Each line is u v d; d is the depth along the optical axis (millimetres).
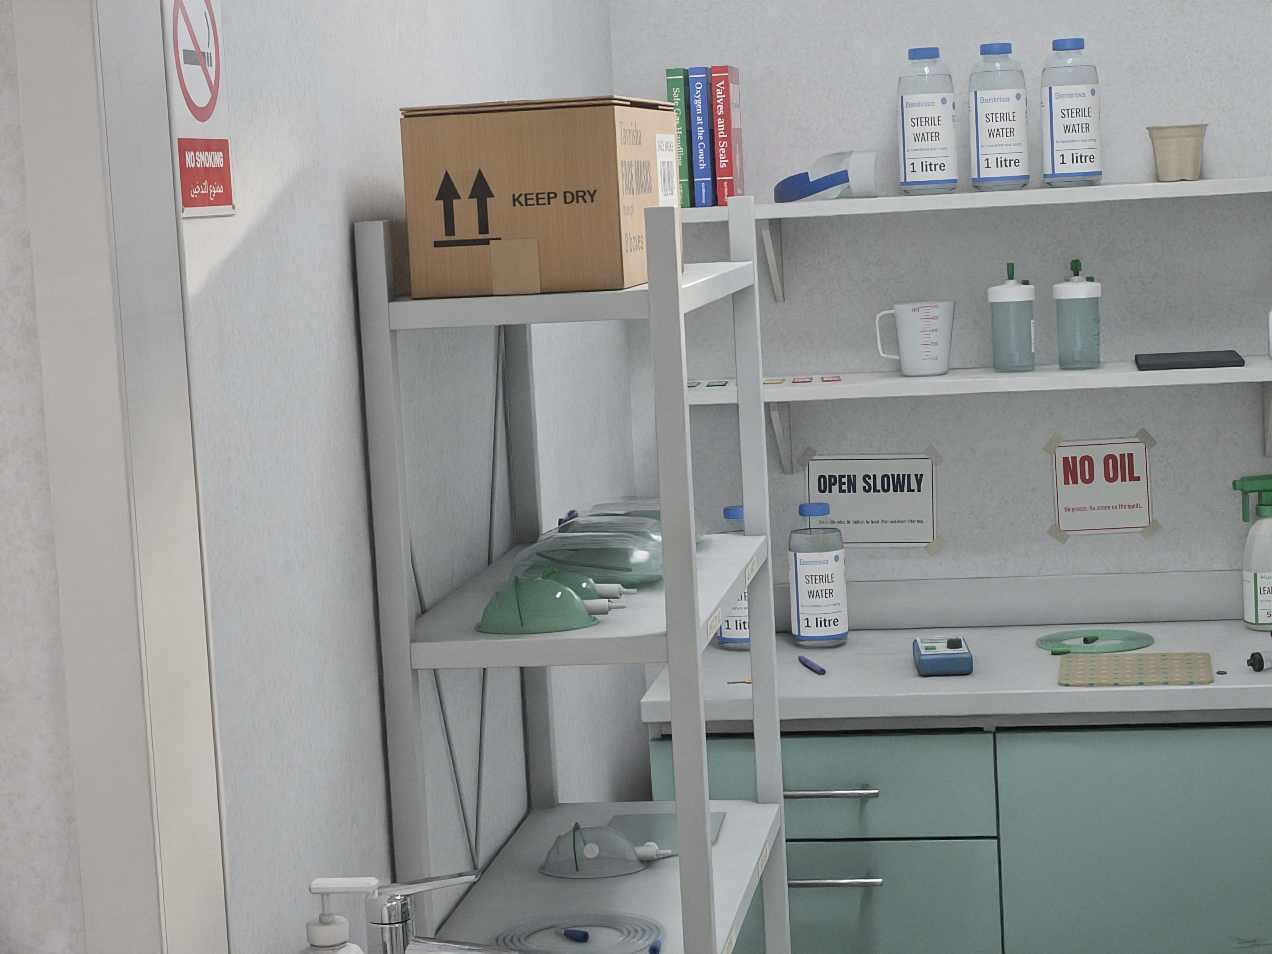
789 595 4371
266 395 2340
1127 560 4300
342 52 2642
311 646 2452
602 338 4132
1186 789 3798
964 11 4239
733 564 3093
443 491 3009
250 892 2242
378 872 2662
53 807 1627
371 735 2654
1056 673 3908
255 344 2313
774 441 4362
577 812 3375
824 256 4315
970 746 3836
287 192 2430
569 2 3951
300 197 2472
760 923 3911
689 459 2626
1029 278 4272
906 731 4299
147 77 1652
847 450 4346
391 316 2640
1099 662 3951
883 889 3878
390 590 2670
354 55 2688
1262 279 4219
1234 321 4233
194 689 1697
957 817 3850
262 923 2272
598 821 3321
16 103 1580
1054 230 4258
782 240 4322
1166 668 3878
